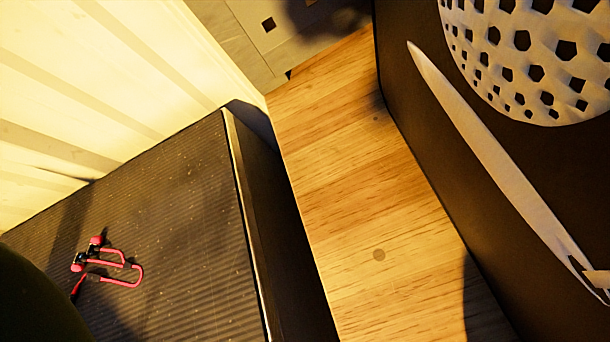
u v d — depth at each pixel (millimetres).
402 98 148
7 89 225
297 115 240
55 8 182
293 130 235
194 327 202
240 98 316
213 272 214
